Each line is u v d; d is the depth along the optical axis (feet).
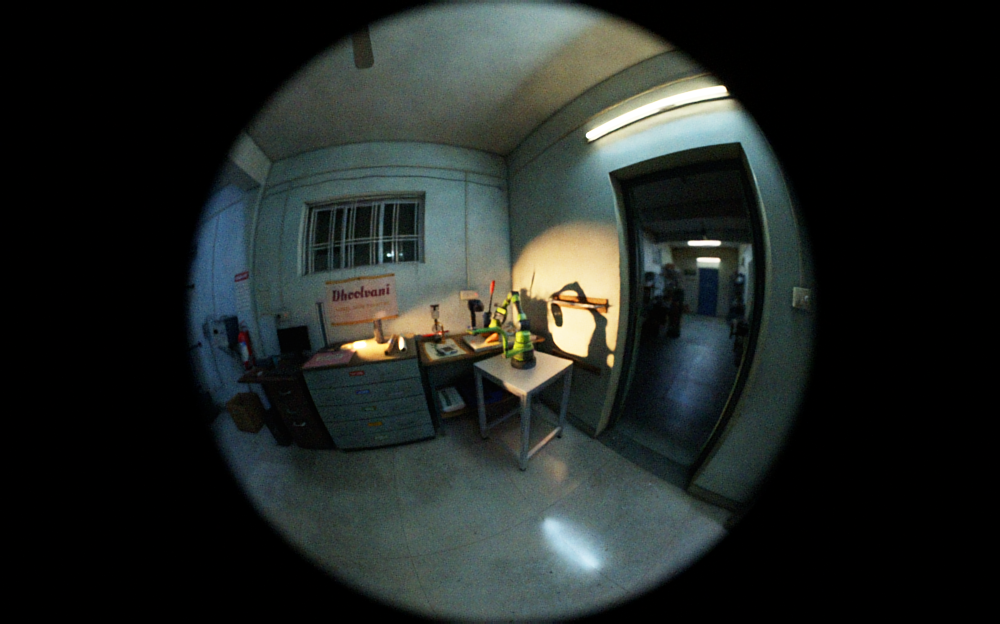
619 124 2.212
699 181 4.442
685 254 18.528
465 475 3.273
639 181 2.854
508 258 7.098
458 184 5.727
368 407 3.388
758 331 1.112
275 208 2.523
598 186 3.366
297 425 2.384
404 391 3.817
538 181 5.091
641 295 3.816
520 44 1.128
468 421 5.330
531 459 3.749
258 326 2.737
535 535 1.713
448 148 5.238
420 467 3.344
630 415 4.674
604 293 3.822
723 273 13.391
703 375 5.320
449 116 3.681
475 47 1.199
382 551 0.909
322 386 2.800
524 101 3.196
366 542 0.954
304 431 2.569
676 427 3.414
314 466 2.136
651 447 3.145
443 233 5.805
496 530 1.876
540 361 4.211
